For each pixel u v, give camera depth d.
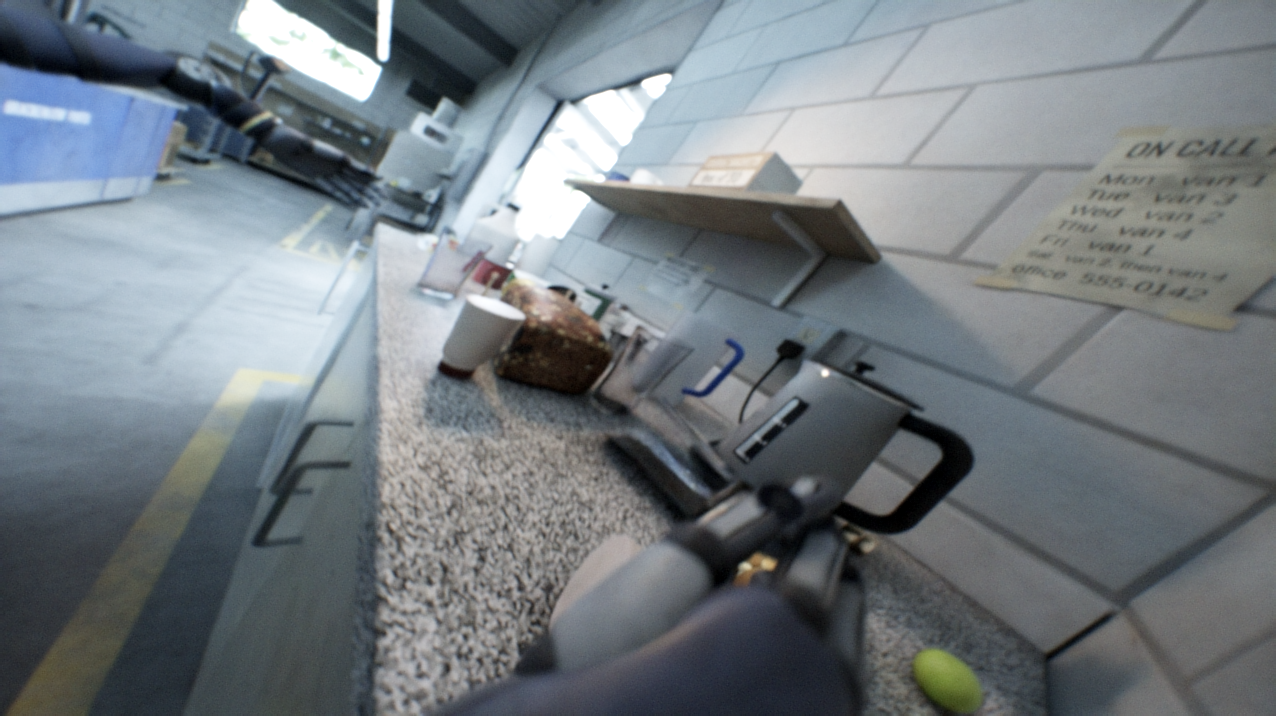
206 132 5.433
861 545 0.404
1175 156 0.457
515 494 0.266
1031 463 0.451
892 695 0.240
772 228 0.723
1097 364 0.442
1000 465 0.468
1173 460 0.384
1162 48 0.504
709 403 0.775
